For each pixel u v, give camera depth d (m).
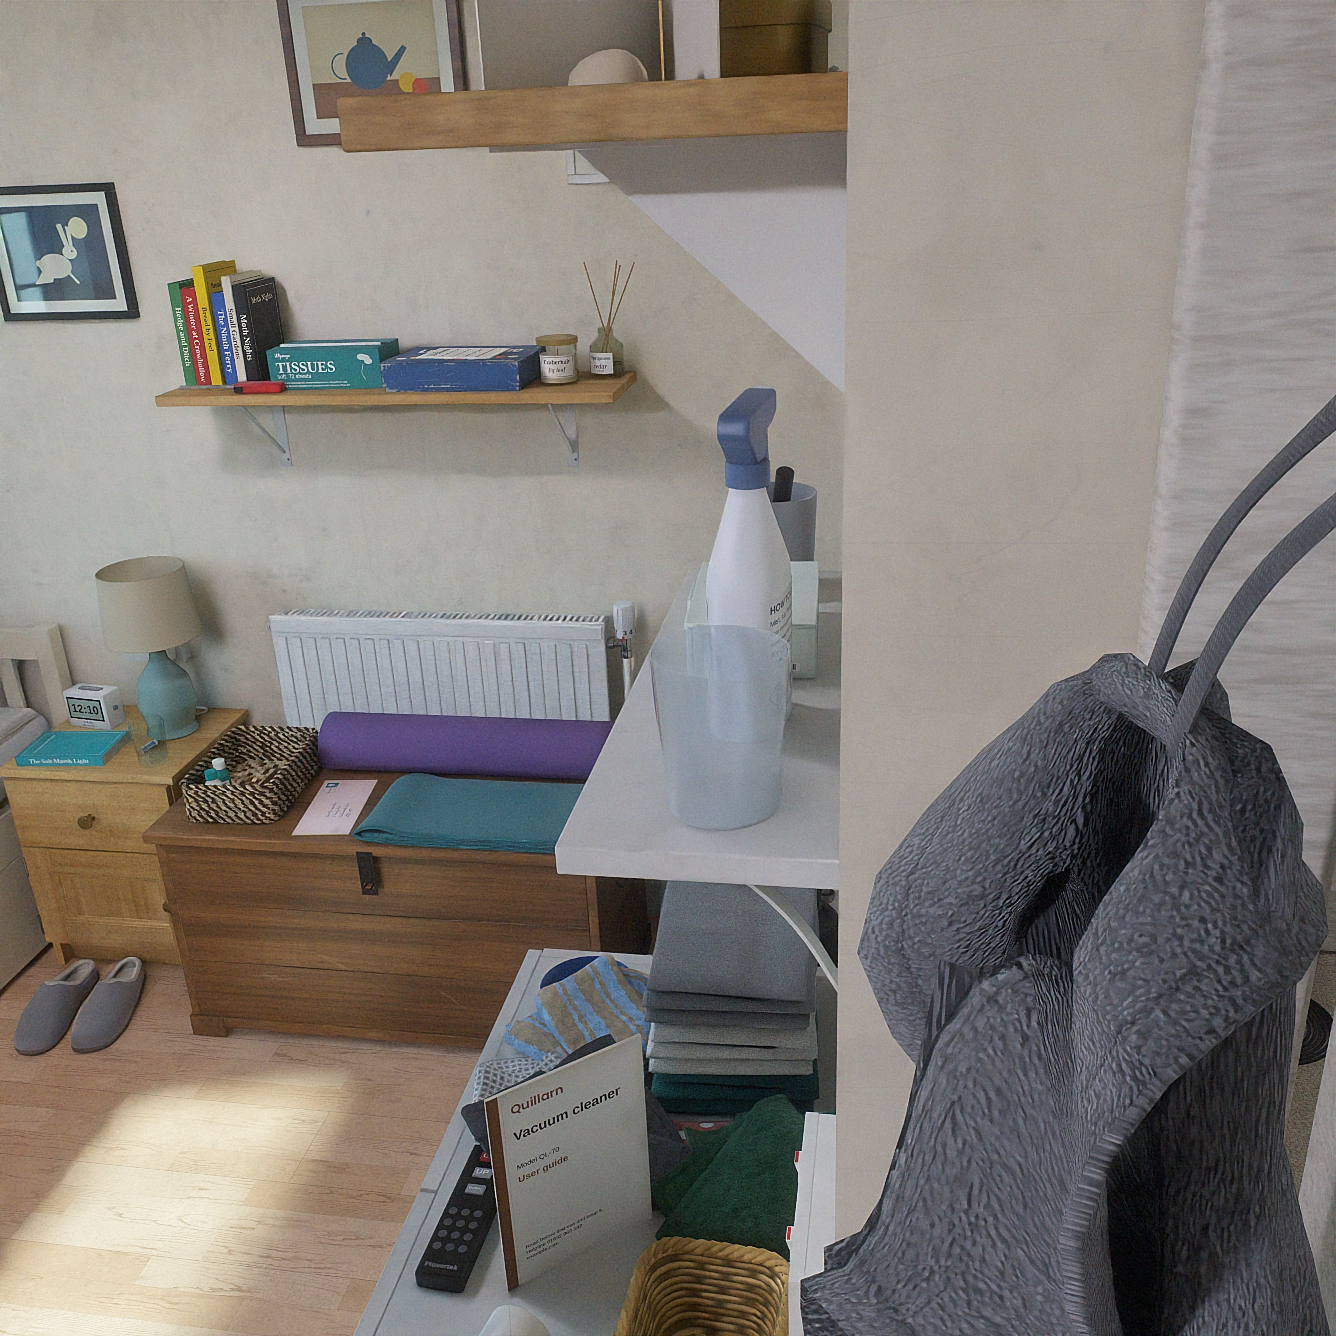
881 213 0.389
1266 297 0.366
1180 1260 0.250
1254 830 0.214
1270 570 0.213
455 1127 1.326
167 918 2.786
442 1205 1.228
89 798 2.692
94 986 2.833
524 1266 1.134
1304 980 0.449
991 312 0.395
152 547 2.853
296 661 2.806
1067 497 0.412
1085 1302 0.224
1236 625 0.216
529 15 0.479
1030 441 0.408
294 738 2.705
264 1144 2.364
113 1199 2.255
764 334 2.450
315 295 2.568
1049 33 0.363
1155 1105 0.246
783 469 1.227
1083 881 0.281
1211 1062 0.231
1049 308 0.391
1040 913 0.288
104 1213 2.226
